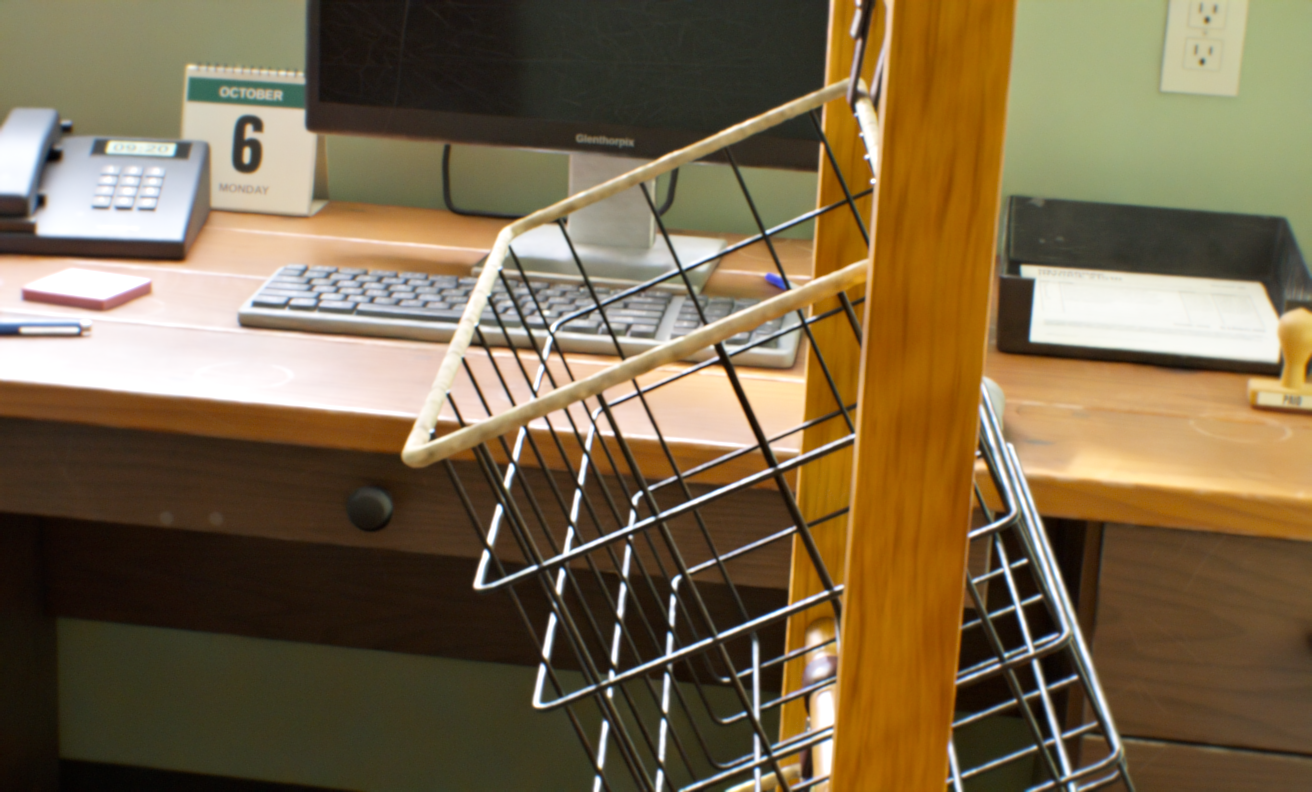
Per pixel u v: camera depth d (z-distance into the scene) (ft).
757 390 6.127
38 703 8.436
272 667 8.659
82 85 8.177
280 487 5.962
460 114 7.239
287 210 7.764
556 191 8.041
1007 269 7.484
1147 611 5.703
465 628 8.187
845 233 4.068
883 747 2.800
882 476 2.710
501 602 8.143
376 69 7.235
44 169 7.400
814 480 4.190
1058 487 5.586
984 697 7.987
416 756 8.672
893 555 2.735
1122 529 5.658
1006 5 2.563
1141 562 5.673
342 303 6.474
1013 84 7.732
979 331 2.661
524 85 7.184
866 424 2.694
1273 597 5.650
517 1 7.119
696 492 5.811
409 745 8.664
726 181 7.950
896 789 2.815
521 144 7.239
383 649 8.251
